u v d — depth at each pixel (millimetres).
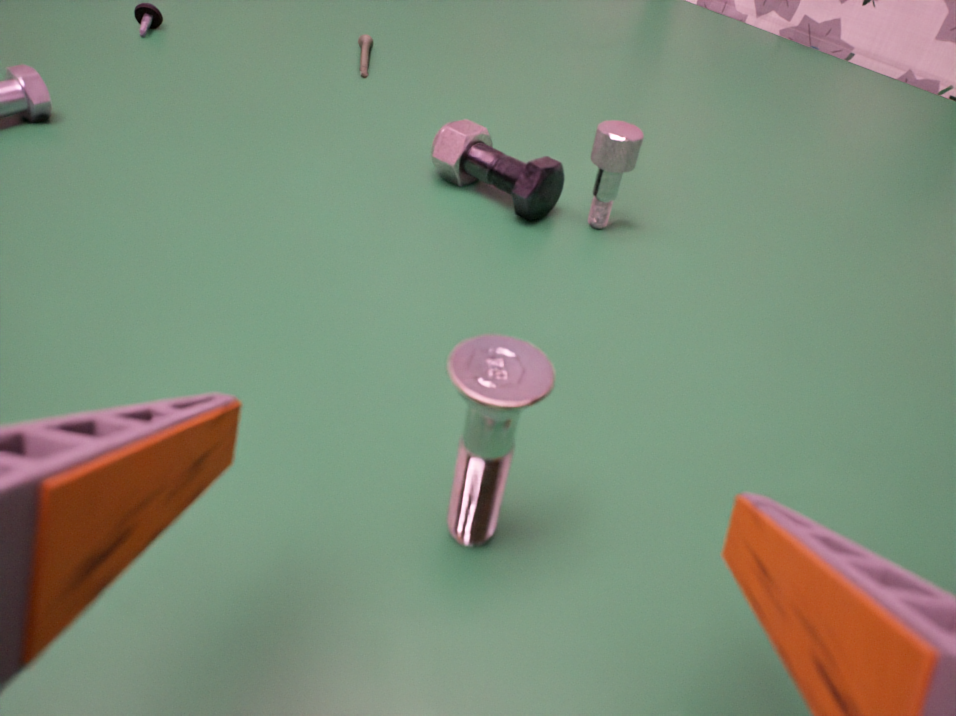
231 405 139
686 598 181
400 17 483
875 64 521
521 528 191
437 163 318
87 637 156
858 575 101
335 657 159
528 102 403
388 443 207
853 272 309
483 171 310
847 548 117
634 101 423
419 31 467
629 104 419
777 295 289
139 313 235
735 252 309
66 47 382
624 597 179
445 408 220
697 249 307
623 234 309
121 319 232
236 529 180
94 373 213
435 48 448
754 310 279
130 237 265
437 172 330
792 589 114
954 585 194
